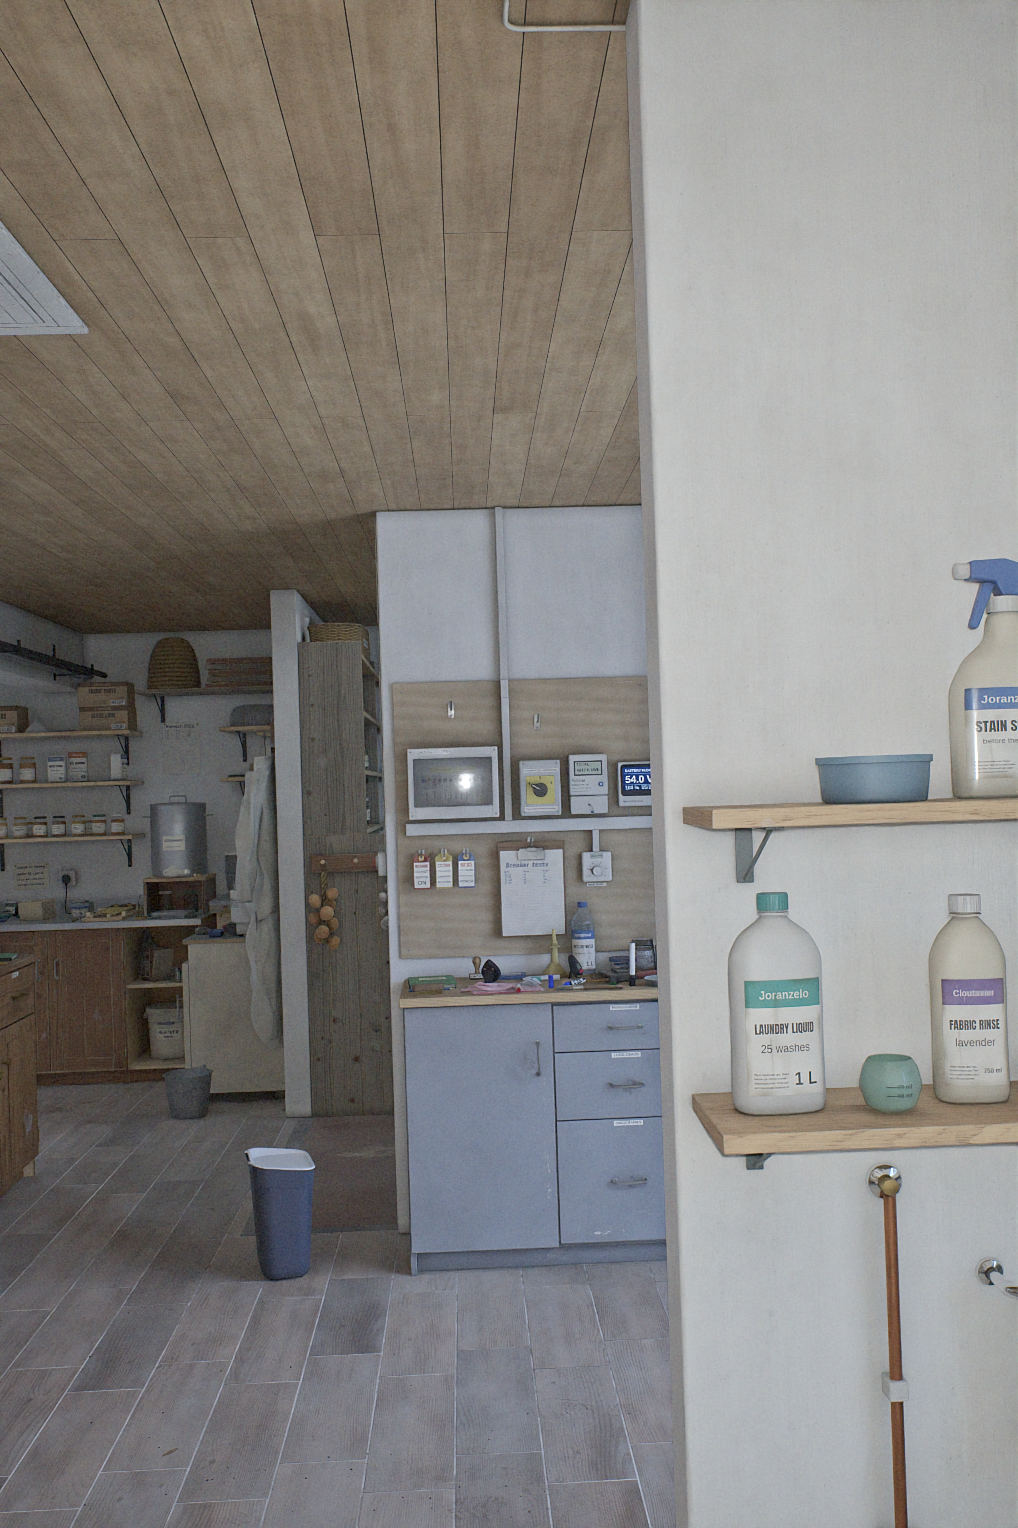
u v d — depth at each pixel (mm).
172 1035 7629
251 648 8196
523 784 4744
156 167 2148
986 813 1457
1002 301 1669
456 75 1900
